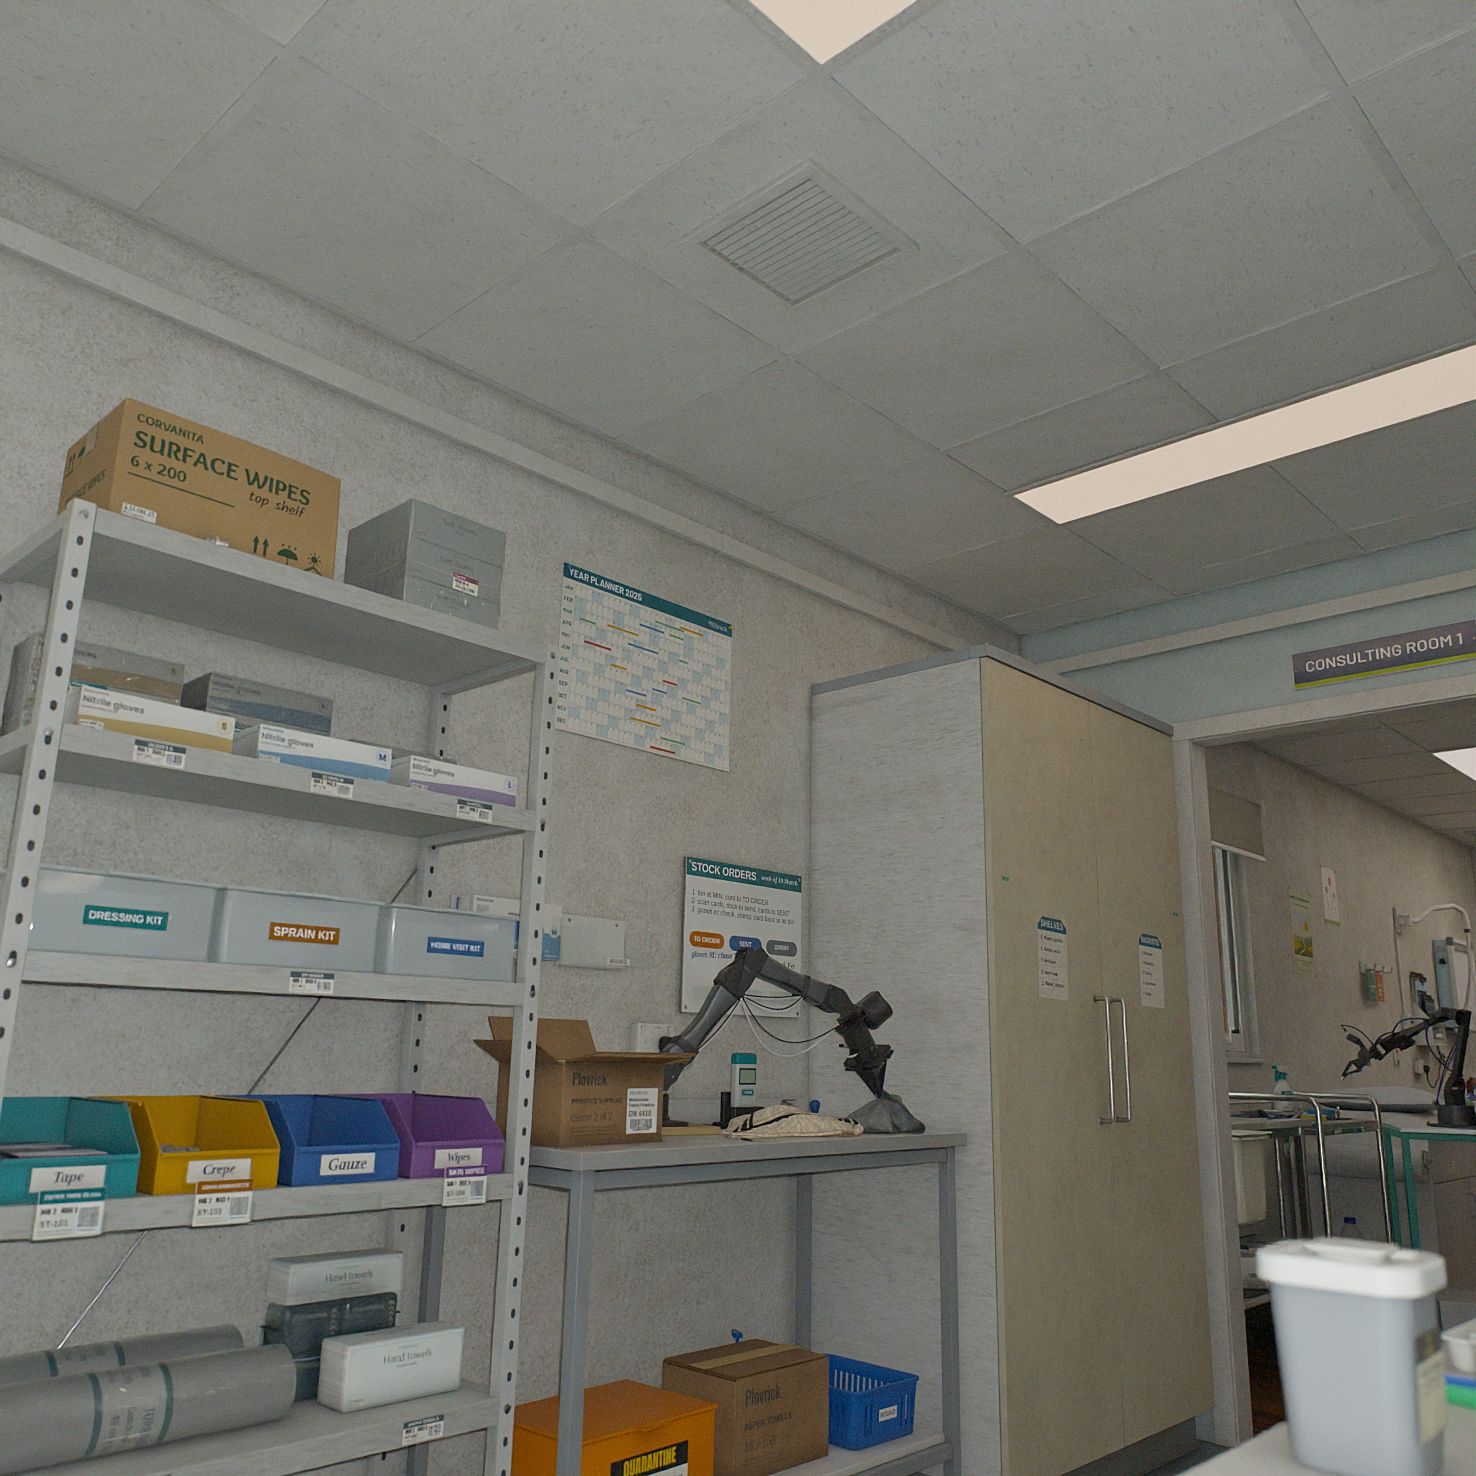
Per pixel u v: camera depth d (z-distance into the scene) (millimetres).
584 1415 2333
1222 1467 877
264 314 2548
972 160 2180
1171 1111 3626
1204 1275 3620
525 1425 2264
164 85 2051
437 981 2132
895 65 1975
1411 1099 5501
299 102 2082
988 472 3343
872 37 1902
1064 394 2941
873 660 3915
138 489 1948
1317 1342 884
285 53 1971
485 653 2445
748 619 3507
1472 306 2555
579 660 3024
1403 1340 856
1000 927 3108
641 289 2573
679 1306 2946
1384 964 7084
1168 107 2049
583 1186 2182
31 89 2066
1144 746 3864
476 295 2606
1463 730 5790
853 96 2037
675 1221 2977
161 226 2397
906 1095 3167
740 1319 3082
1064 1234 3108
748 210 2300
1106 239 2382
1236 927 5759
